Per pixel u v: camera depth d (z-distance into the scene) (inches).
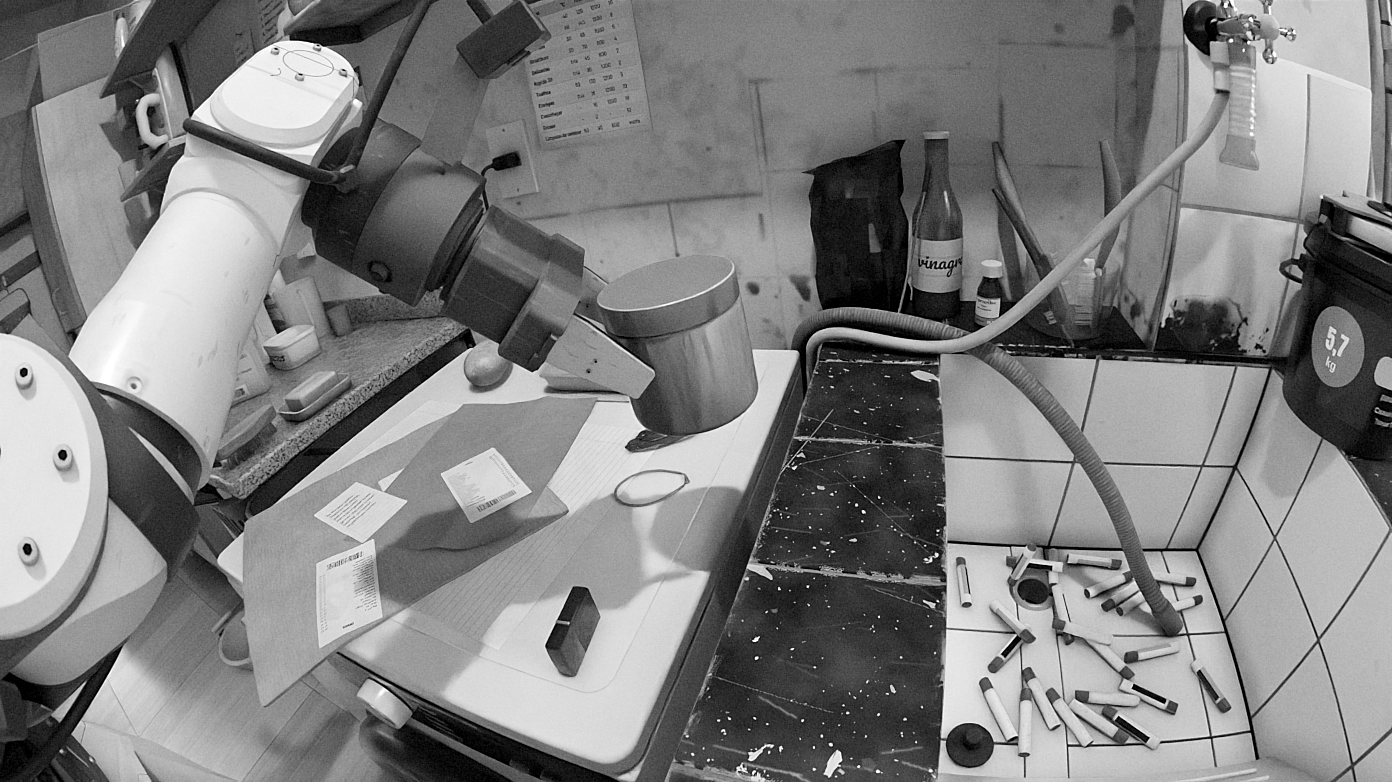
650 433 23.29
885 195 24.44
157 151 31.07
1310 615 12.62
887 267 25.92
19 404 2.41
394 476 23.36
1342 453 12.27
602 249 33.35
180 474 4.99
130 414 4.35
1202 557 23.03
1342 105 11.14
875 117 24.58
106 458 3.62
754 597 13.63
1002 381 23.26
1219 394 19.55
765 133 26.71
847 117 25.02
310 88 8.08
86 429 3.11
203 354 5.61
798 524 15.72
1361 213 9.49
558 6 25.70
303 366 36.92
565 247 13.24
